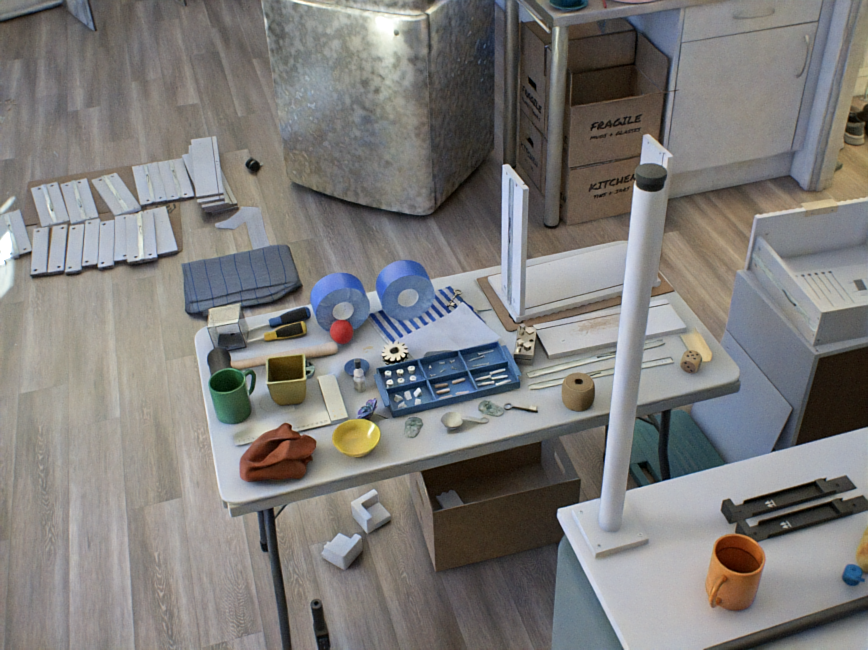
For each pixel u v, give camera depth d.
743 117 4.019
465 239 4.026
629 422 1.546
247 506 2.007
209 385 2.126
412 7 3.591
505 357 2.283
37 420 3.267
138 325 3.648
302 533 2.862
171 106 5.060
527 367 2.285
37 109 5.081
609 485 1.639
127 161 4.623
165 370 3.445
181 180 4.436
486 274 2.576
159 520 2.916
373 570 2.752
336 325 2.340
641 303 1.400
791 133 4.144
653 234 1.330
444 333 2.382
